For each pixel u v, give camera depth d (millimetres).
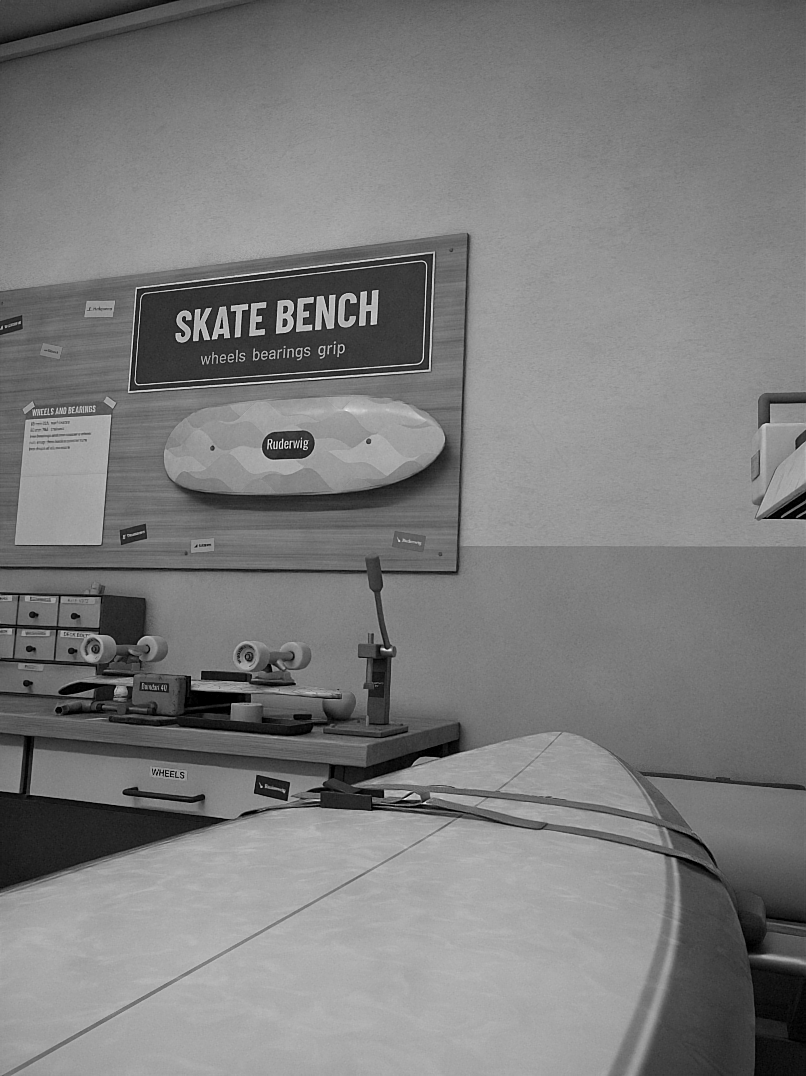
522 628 2021
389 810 889
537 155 2142
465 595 2077
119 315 2510
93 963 459
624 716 1921
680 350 1971
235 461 2243
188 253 2469
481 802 936
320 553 2205
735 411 1915
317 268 2299
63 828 2392
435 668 2082
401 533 2136
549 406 2060
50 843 2400
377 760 1588
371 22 2349
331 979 451
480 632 2054
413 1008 424
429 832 798
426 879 646
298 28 2428
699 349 1957
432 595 2105
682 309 1980
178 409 2404
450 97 2242
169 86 2561
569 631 1983
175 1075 347
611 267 2047
